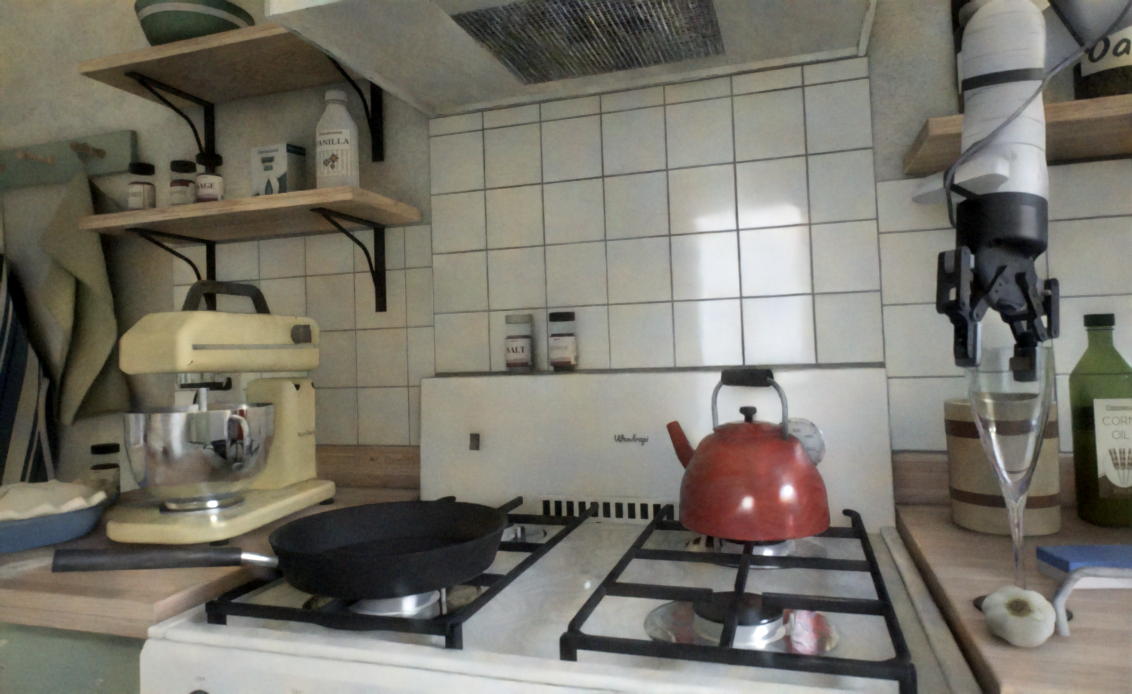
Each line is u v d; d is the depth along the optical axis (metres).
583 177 1.292
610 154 1.278
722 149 1.219
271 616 0.725
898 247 1.131
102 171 1.624
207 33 1.361
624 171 1.269
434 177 1.383
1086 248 1.054
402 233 1.401
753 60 1.193
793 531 0.895
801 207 1.177
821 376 1.096
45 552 0.987
